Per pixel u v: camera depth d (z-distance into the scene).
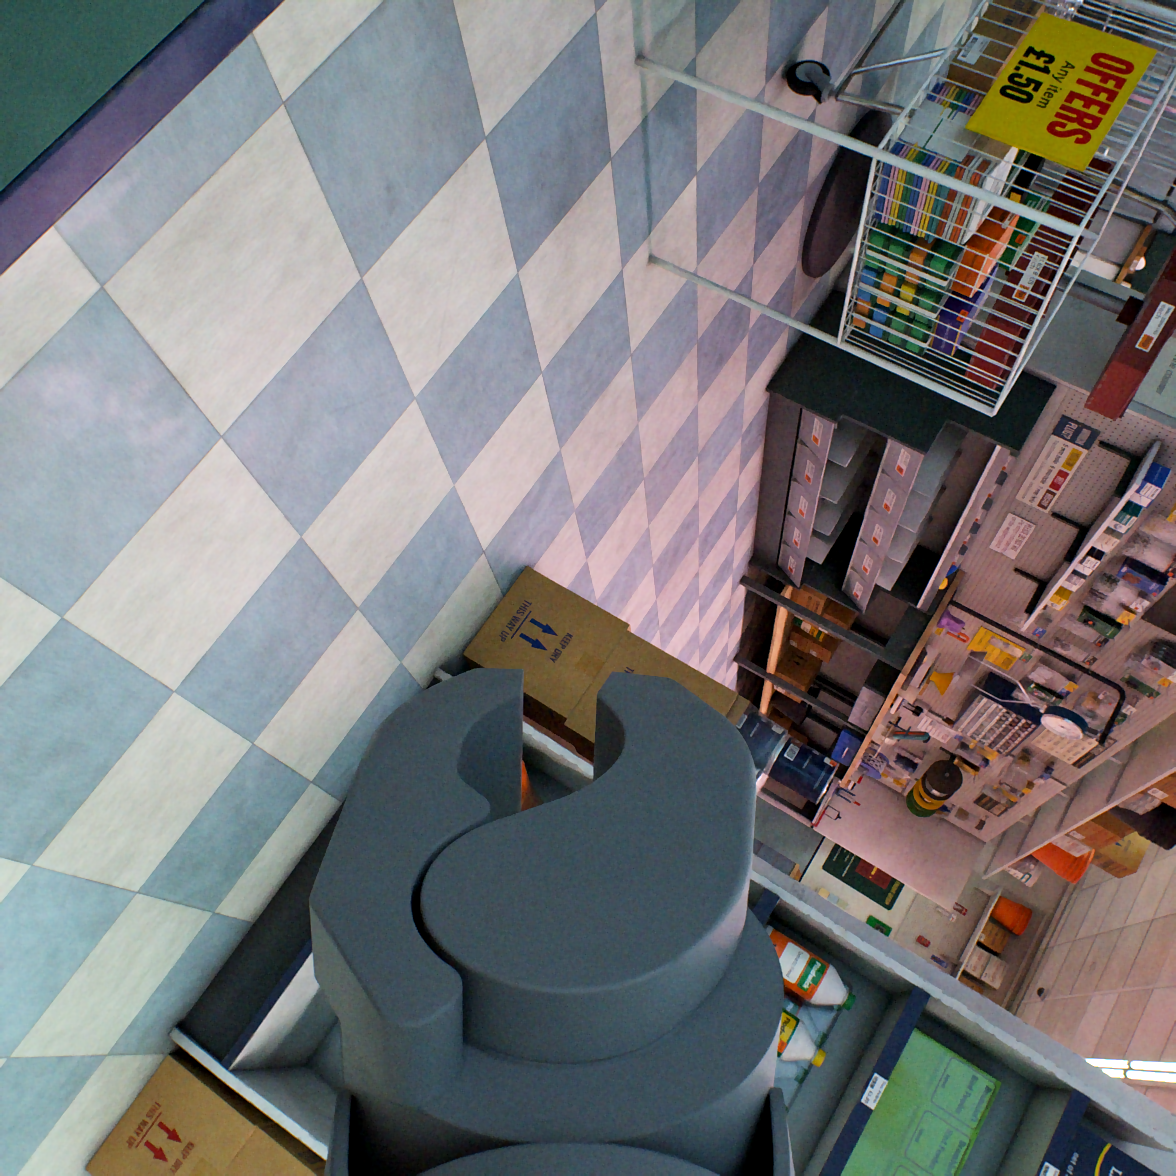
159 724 1.568
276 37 1.138
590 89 1.740
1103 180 2.263
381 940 0.139
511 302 1.860
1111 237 5.538
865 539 4.389
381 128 1.351
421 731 0.195
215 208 1.181
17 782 1.362
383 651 2.100
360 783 0.176
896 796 8.497
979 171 1.658
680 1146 0.131
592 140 1.827
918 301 1.980
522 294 1.880
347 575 1.831
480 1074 0.135
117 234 1.086
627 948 0.140
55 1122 1.886
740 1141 0.141
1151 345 2.839
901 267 1.917
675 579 3.941
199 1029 2.124
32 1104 1.787
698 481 3.540
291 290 1.354
